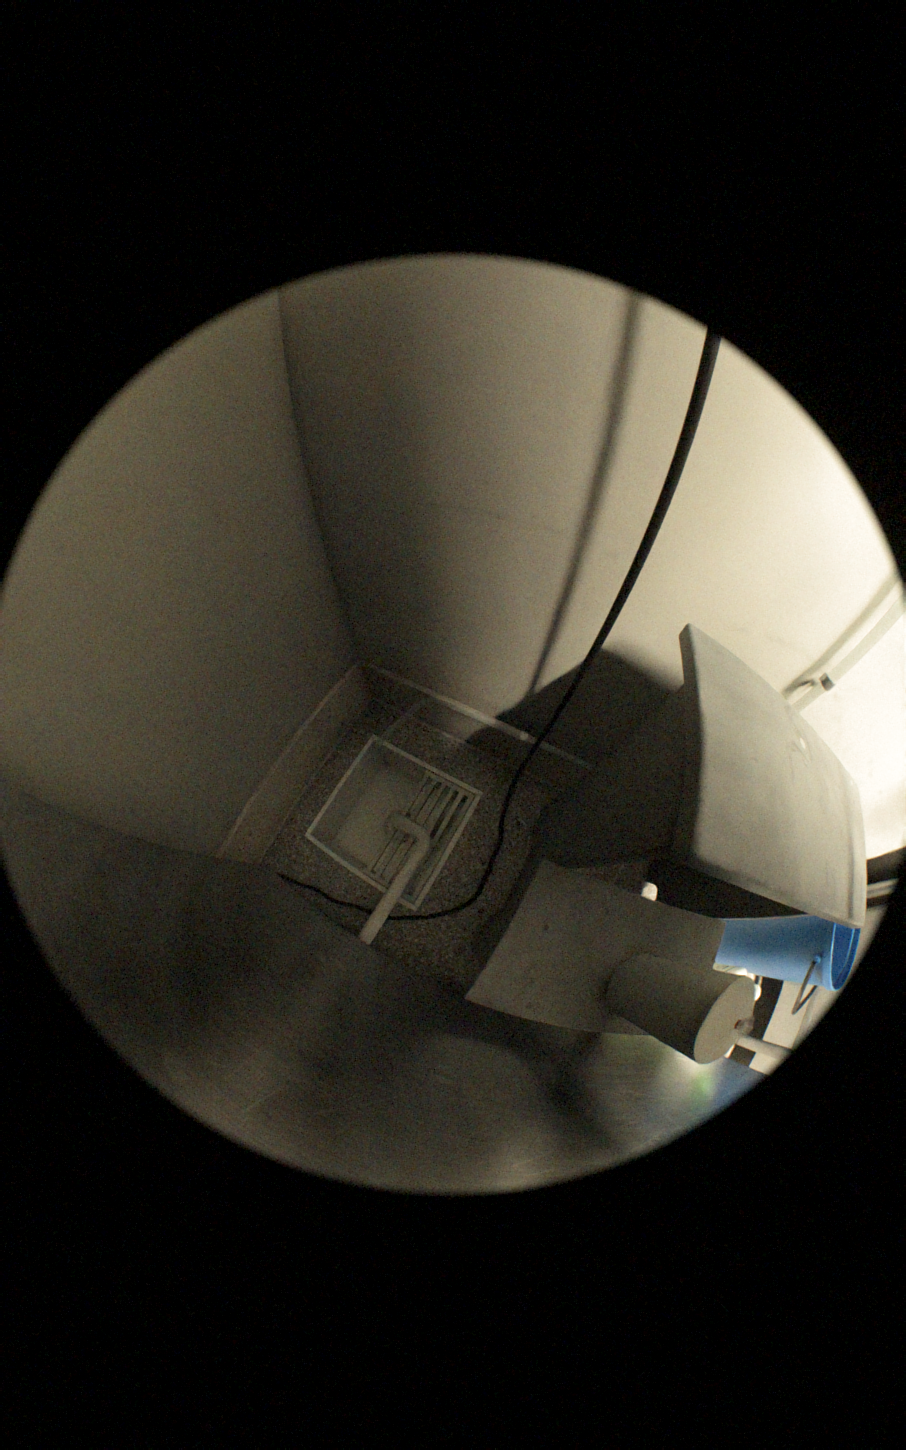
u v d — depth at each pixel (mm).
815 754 100
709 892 274
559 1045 167
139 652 169
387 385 124
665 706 214
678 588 182
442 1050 130
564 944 248
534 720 477
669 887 386
